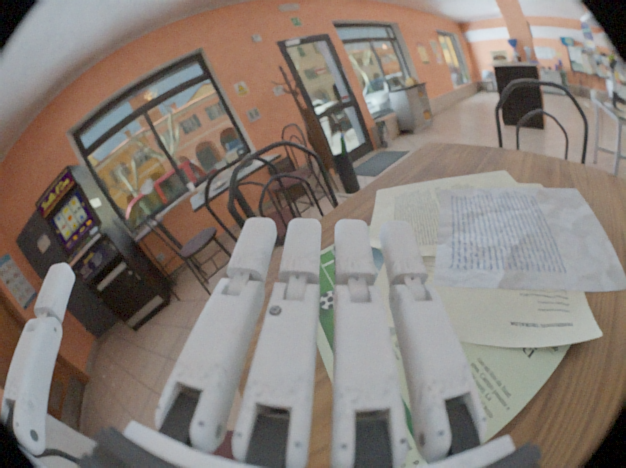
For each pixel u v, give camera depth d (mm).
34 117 756
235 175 632
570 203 159
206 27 1608
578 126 1333
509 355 108
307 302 60
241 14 1729
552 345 81
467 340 140
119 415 849
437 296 58
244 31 1858
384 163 2837
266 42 2053
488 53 4278
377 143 3474
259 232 84
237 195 1637
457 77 4954
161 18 1192
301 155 2829
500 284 158
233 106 2170
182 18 1395
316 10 2154
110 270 1554
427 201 323
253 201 2663
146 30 1222
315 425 141
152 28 1253
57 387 768
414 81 3235
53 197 1020
